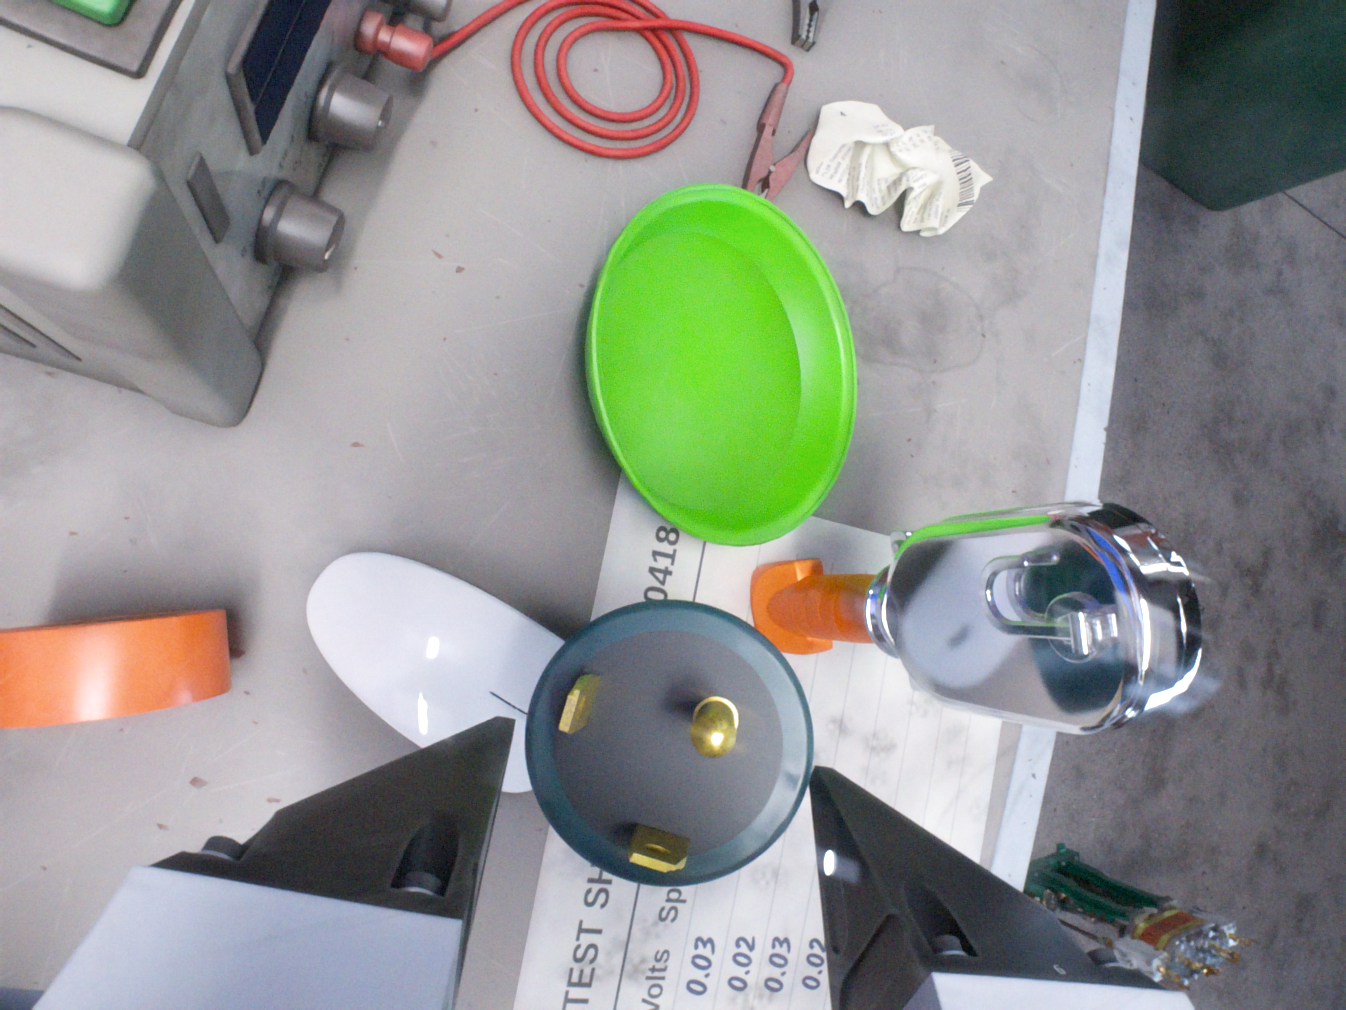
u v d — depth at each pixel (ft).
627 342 0.914
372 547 0.897
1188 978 3.788
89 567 0.787
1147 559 0.526
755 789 0.508
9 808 0.740
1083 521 0.552
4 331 0.618
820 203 1.169
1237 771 5.640
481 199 0.982
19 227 0.393
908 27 1.278
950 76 1.300
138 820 0.779
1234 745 5.652
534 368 0.986
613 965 0.945
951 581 0.685
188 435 0.835
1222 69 4.721
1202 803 5.464
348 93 0.760
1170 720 5.406
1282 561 6.078
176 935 0.278
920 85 1.272
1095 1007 0.336
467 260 0.968
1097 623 0.532
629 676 0.526
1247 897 5.562
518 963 0.905
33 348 0.681
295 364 0.884
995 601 0.635
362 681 0.825
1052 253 1.342
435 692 0.836
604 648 0.531
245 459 0.855
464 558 0.933
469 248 0.970
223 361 0.691
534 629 0.894
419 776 0.426
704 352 0.993
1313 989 5.736
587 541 0.990
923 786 1.134
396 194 0.943
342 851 0.345
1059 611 0.563
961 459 1.216
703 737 0.425
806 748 0.511
